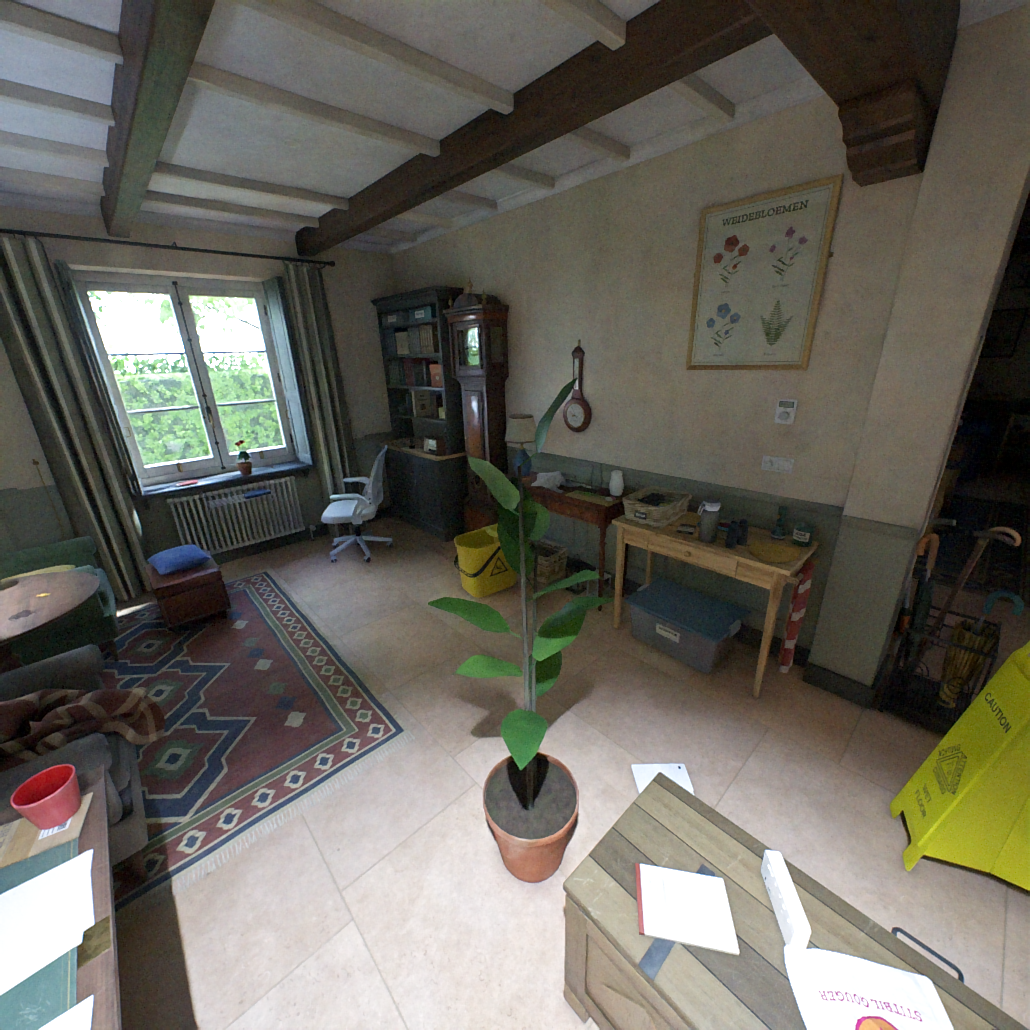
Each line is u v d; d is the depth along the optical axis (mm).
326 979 1338
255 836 1748
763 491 2480
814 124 1938
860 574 2138
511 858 1514
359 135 2240
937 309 1725
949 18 1432
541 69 1767
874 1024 856
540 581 3598
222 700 2450
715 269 2358
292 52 1619
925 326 1761
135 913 1516
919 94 1472
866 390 2039
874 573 2095
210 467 4093
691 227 2405
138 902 1542
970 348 1687
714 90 1946
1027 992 1261
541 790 1590
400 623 3109
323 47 1599
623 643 2815
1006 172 1522
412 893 1545
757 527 2554
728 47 1400
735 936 996
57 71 1677
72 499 3265
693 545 2358
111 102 1874
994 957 1335
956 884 1516
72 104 1838
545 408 3524
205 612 3110
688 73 1527
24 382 2983
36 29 1395
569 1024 1232
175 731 2254
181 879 1611
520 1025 1233
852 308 2001
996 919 1421
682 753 2040
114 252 3209
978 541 1960
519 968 1347
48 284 2853
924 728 2126
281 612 3286
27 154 2316
